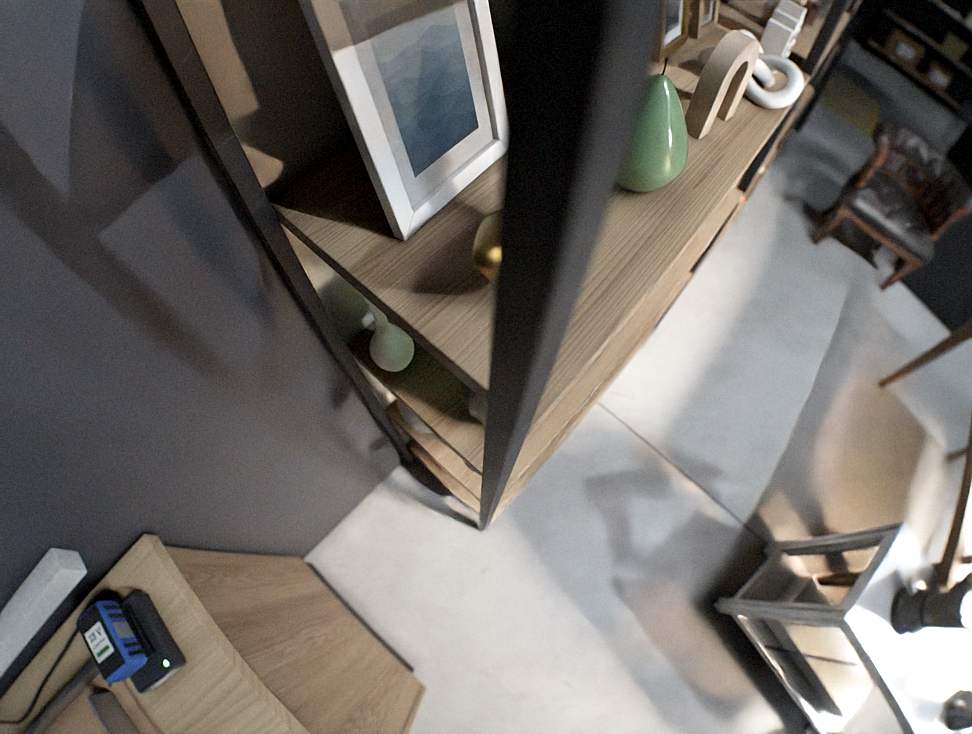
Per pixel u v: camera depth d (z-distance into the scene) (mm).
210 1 246
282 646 734
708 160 463
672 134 357
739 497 1454
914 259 1565
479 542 1432
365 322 773
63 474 412
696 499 1463
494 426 294
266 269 520
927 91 3387
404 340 679
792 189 2181
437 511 1480
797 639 1002
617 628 1286
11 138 195
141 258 366
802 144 2407
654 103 341
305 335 673
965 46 2410
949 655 563
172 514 658
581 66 67
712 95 420
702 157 465
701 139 482
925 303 1807
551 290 131
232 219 431
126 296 375
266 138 388
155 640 493
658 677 1198
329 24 233
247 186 389
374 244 407
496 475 427
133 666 425
